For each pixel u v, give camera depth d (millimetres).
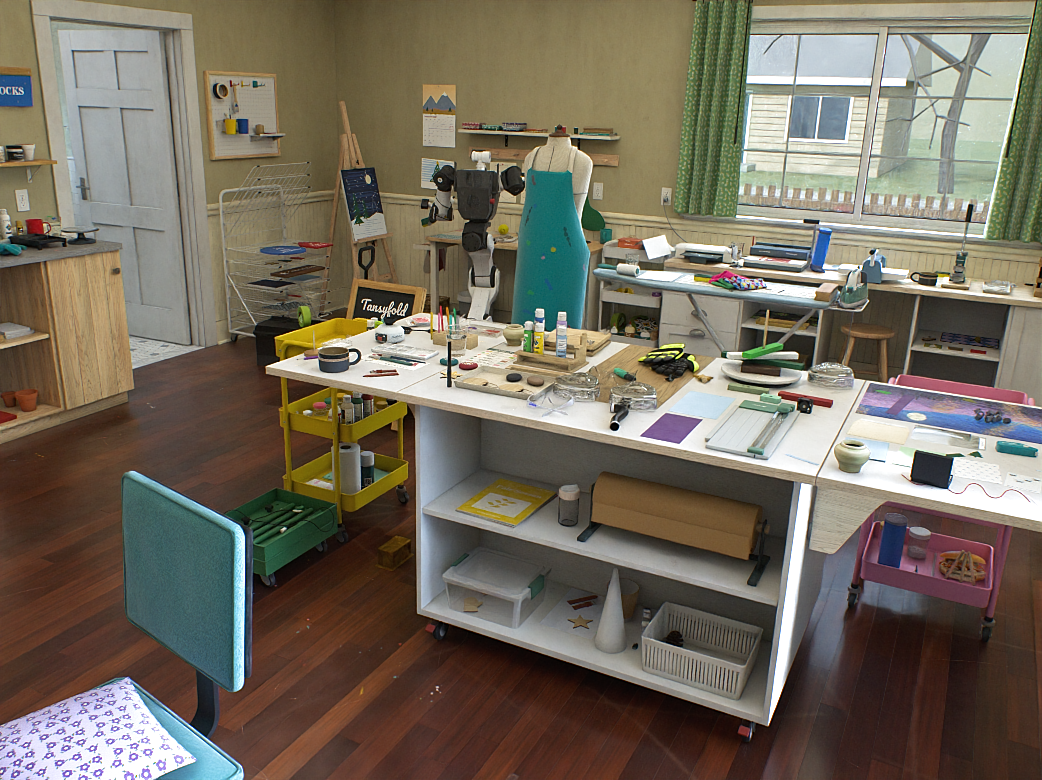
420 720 2578
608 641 2697
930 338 5197
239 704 2623
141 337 6396
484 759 2434
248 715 2578
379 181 7006
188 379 5511
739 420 2473
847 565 3516
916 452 2098
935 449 2339
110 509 3800
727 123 5566
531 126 6307
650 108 5894
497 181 5504
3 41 4617
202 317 6135
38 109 4845
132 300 6318
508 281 6721
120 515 3750
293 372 2826
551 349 3132
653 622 2675
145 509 1819
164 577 1810
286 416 3517
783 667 2527
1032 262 5129
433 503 2831
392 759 2425
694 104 5673
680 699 2701
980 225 5277
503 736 2524
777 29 5461
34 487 3986
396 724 2559
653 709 2654
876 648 2984
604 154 6120
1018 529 3861
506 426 3016
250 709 2603
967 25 5009
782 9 5361
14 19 4649
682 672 2557
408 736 2513
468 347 3124
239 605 1686
